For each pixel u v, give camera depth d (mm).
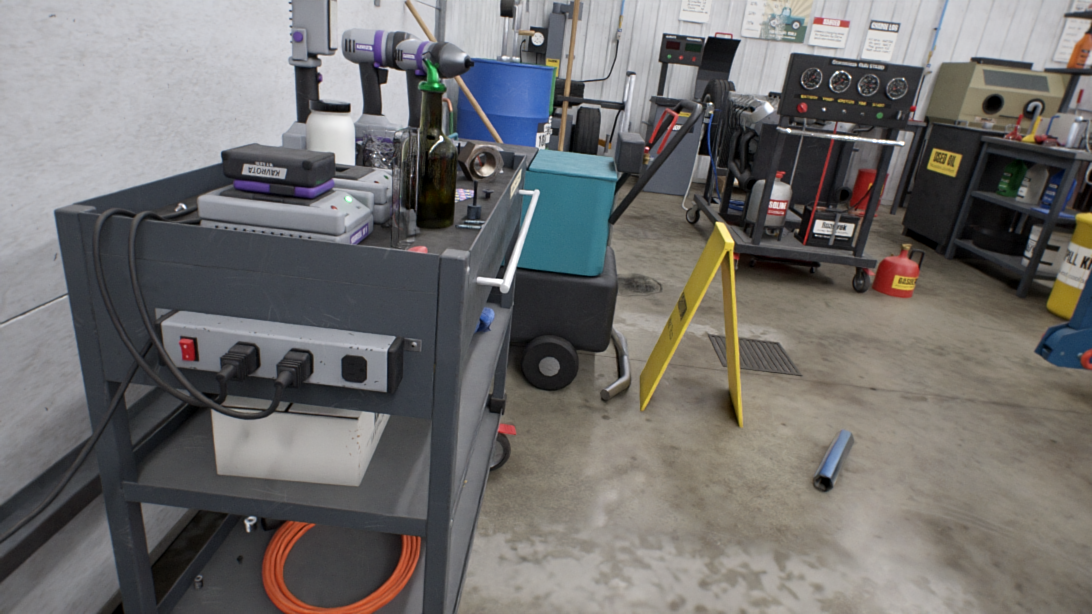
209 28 1258
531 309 2121
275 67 1549
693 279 2122
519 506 1595
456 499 872
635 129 6645
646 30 6302
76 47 933
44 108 889
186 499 816
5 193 843
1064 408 2483
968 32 6160
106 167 1022
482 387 1189
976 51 6215
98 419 779
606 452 1860
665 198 5729
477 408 1118
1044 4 6028
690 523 1605
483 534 1489
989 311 3574
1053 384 2694
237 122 1404
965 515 1762
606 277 2085
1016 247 4248
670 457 1871
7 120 833
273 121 1572
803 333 2938
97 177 1005
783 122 3286
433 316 707
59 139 921
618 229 4439
